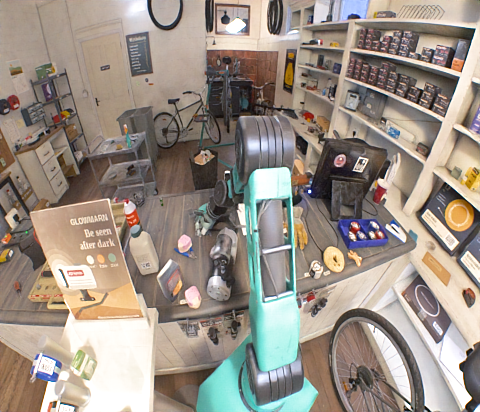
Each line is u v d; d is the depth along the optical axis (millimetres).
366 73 1379
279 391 300
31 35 1823
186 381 1114
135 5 2418
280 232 304
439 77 898
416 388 541
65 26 2175
